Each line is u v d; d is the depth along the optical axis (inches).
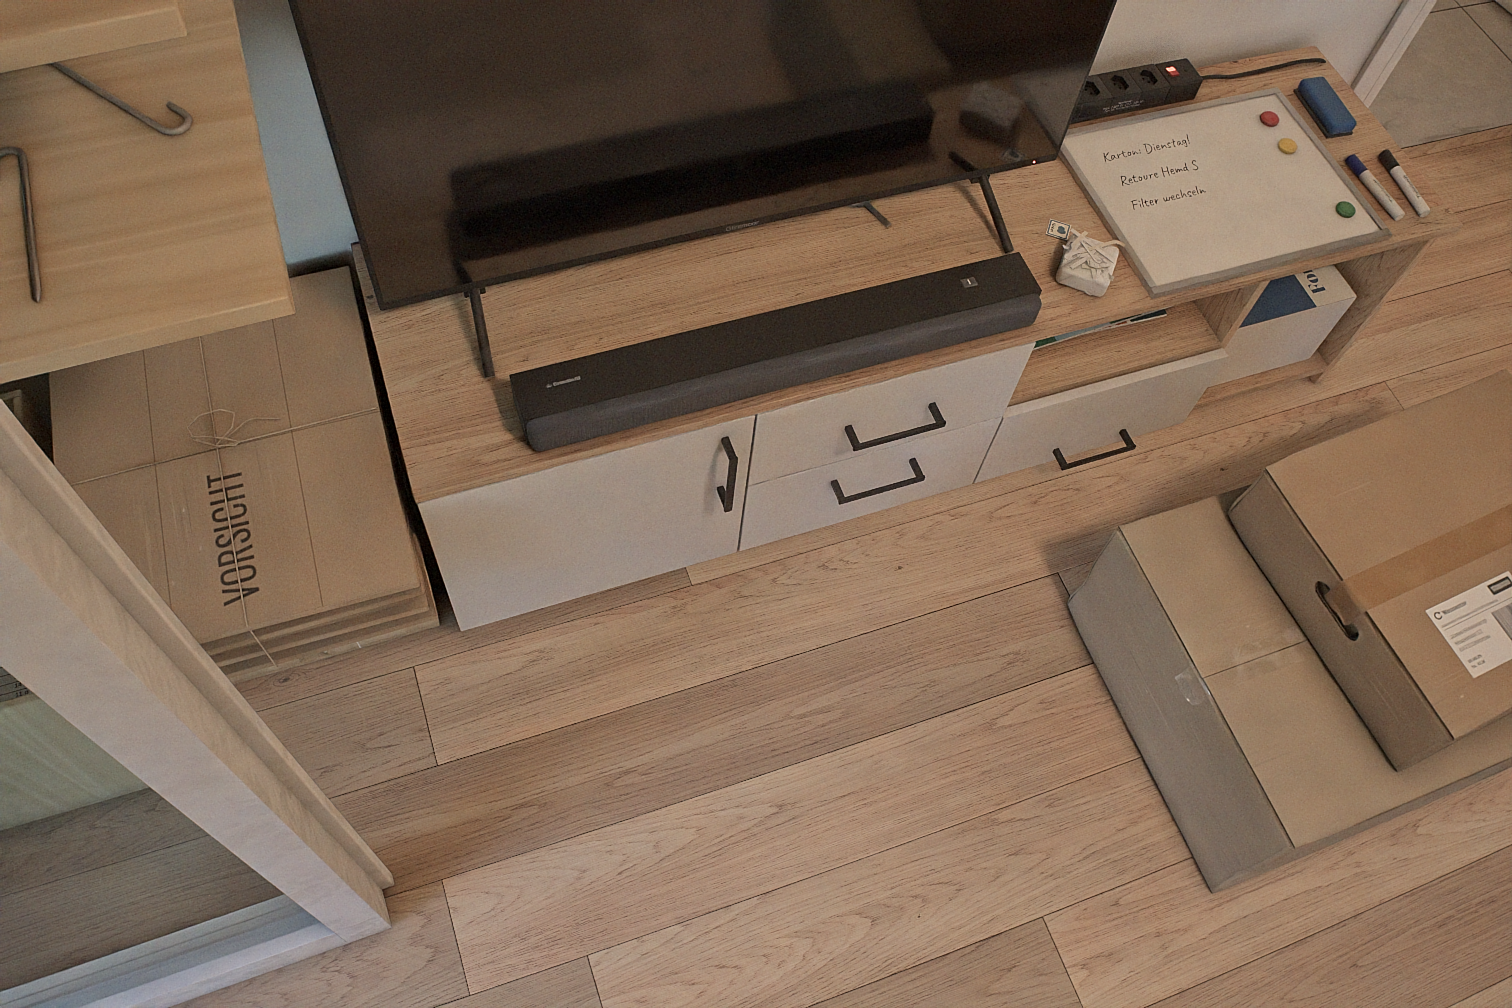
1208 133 72.82
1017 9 56.50
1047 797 70.03
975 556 77.63
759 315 60.80
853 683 72.75
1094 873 67.99
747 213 62.45
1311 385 86.63
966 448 73.47
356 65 46.68
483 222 56.41
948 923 66.07
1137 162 71.07
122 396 59.42
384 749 68.66
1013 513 79.42
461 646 72.09
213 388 60.03
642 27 49.99
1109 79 72.58
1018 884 67.40
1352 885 68.58
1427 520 62.41
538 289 63.51
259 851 46.36
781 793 69.06
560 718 70.33
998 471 78.08
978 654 74.27
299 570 55.46
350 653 71.36
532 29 48.16
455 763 68.57
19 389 62.42
